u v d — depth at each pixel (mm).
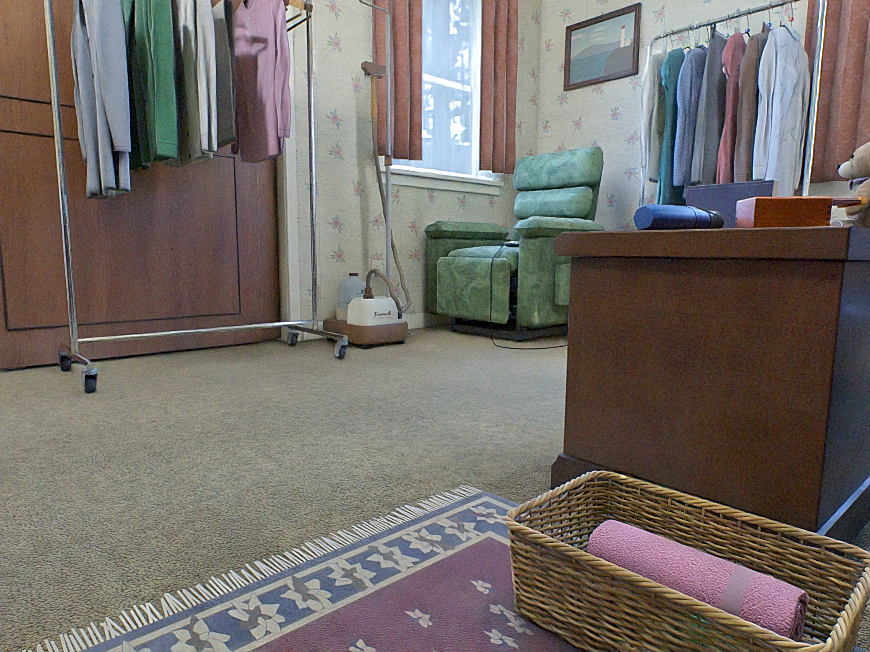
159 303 2499
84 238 2285
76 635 695
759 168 2479
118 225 2361
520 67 3844
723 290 874
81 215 2270
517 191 3956
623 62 3515
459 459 1295
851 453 903
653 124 2869
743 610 638
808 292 791
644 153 2850
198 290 2605
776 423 835
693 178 2695
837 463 848
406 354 2595
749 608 636
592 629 645
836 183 2774
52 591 786
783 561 706
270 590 782
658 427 970
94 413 1631
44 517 1001
